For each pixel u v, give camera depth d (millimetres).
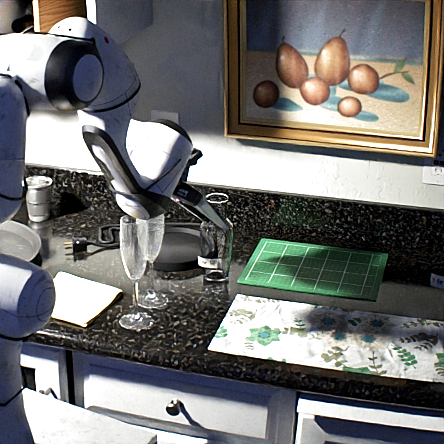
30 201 2224
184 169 1780
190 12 2045
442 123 1874
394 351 1587
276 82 1988
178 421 1723
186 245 2041
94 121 1463
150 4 2064
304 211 2061
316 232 2064
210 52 2057
